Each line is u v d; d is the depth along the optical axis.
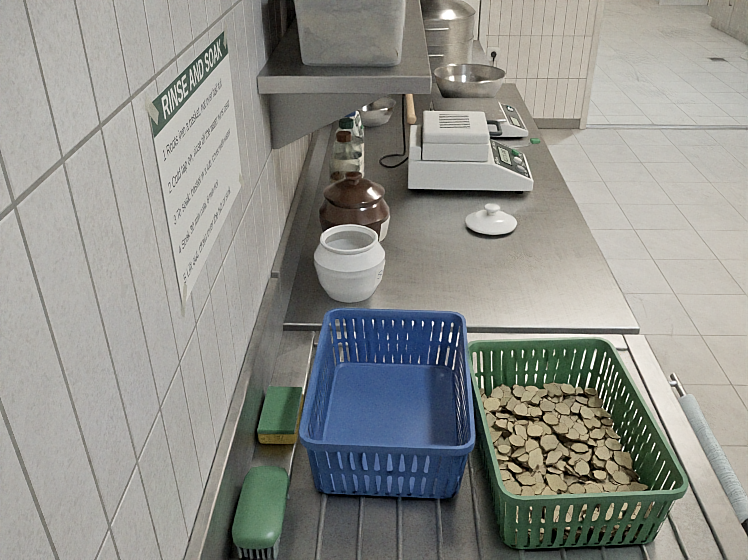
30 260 0.418
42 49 0.428
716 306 2.885
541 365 1.077
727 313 2.841
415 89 1.087
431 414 1.069
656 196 3.822
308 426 0.937
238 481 0.904
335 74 1.089
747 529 0.985
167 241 0.670
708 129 4.755
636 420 0.947
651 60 6.374
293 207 1.451
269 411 1.036
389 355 1.164
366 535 0.888
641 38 7.150
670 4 8.768
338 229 1.363
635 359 1.185
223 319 0.894
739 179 4.017
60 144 0.454
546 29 4.454
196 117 0.758
